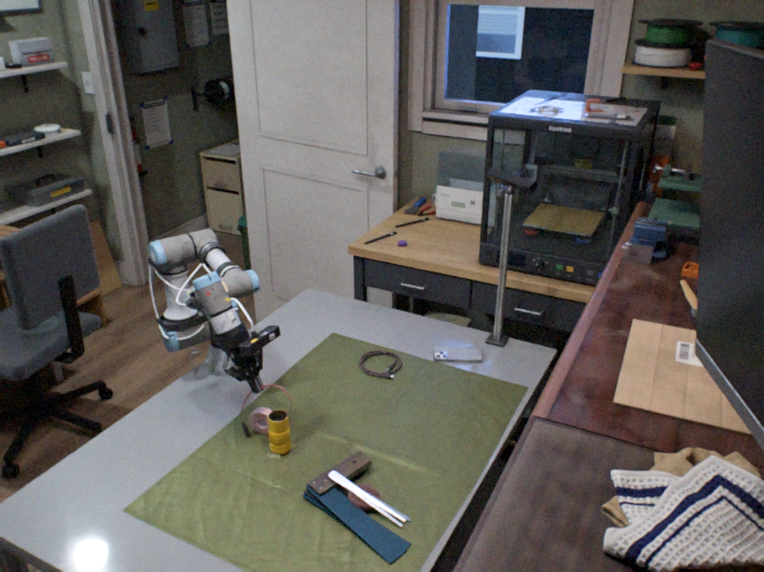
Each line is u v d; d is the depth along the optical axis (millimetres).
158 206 4476
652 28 2216
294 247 3353
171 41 4164
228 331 1603
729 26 2084
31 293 2380
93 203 3997
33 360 2532
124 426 1789
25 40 3261
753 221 618
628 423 1034
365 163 2913
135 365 3369
